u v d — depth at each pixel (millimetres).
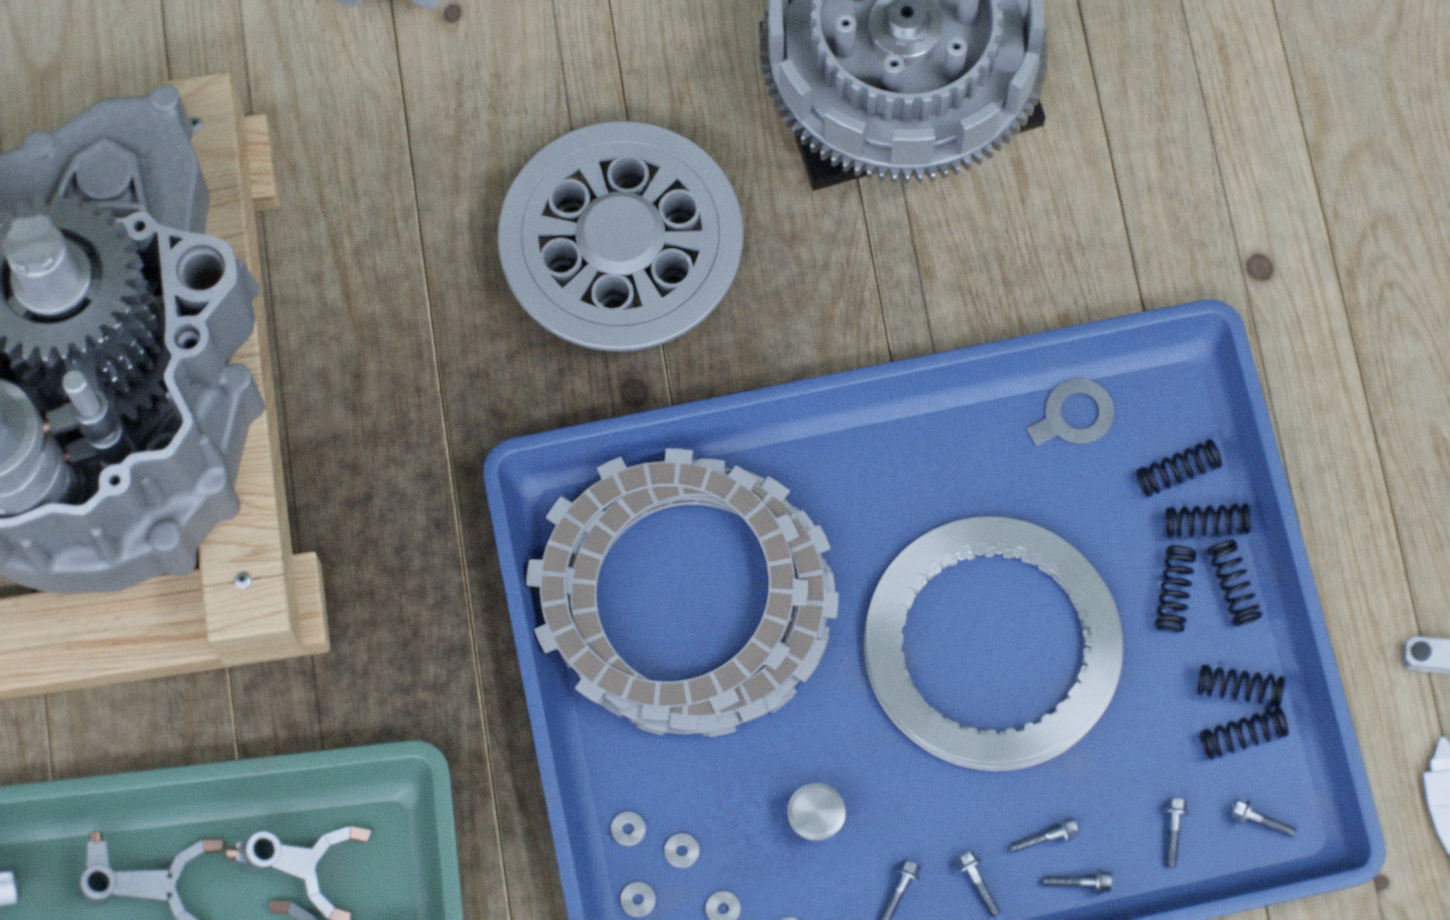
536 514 1453
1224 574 1440
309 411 1474
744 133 1519
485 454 1466
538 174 1487
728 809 1407
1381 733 1419
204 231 1437
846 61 1475
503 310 1490
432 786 1391
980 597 1439
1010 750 1407
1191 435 1464
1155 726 1418
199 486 1356
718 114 1522
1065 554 1437
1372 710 1423
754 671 1411
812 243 1500
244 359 1419
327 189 1511
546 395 1476
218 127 1457
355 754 1394
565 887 1374
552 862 1403
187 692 1430
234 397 1373
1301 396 1473
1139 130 1518
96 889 1396
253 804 1406
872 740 1417
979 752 1407
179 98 1421
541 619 1432
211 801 1404
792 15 1487
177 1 1545
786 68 1451
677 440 1458
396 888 1396
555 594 1423
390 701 1428
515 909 1396
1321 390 1474
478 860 1403
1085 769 1412
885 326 1489
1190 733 1417
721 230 1476
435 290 1494
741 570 1444
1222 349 1467
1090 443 1463
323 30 1539
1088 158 1513
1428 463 1461
